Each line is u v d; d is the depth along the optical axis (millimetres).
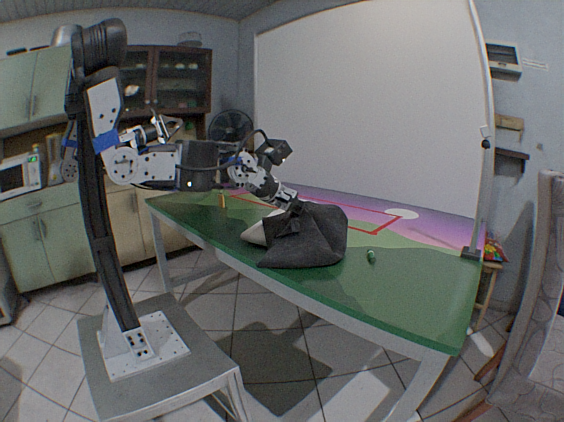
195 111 2044
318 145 1335
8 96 717
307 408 803
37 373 581
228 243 674
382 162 1099
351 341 1196
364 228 770
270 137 1579
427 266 514
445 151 872
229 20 2276
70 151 463
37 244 1148
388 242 659
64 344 885
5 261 960
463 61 689
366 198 1152
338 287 465
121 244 1687
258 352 1142
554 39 468
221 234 737
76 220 1399
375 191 1157
